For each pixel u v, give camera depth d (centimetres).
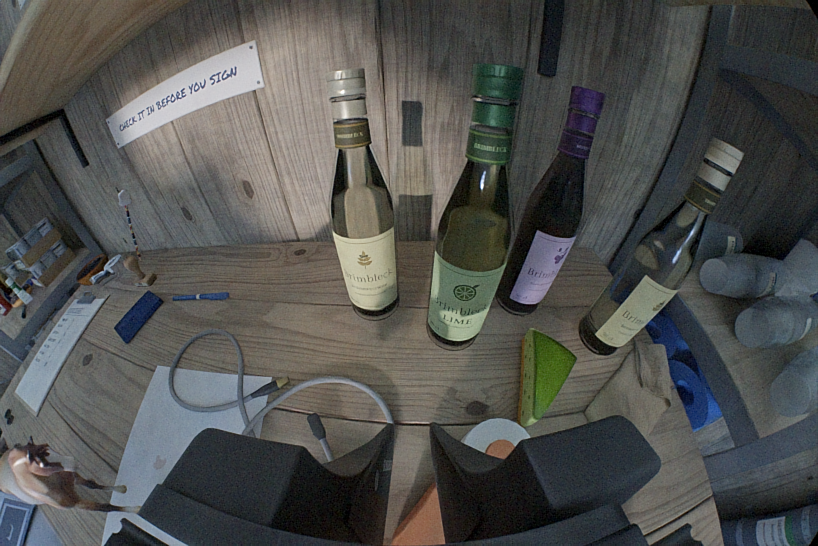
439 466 8.3
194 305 33.1
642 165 27.3
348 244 21.5
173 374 23.9
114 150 29.2
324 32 21.1
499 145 12.4
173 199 38.9
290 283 35.9
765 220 23.1
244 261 40.8
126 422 18.0
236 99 26.6
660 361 20.1
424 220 40.9
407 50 22.7
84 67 13.4
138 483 13.3
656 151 24.9
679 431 14.3
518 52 21.0
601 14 14.5
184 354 26.4
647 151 25.5
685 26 10.1
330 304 32.8
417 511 13.2
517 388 22.7
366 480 5.2
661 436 14.8
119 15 9.3
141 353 25.9
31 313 25.8
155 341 27.7
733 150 6.6
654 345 22.2
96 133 25.6
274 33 20.6
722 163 7.7
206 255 43.3
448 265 18.2
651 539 8.0
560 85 22.8
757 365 12.1
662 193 26.5
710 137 19.2
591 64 19.6
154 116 26.1
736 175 20.8
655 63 16.0
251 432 19.5
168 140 29.9
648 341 23.7
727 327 17.9
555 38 18.0
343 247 22.2
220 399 22.3
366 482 5.2
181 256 44.0
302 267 38.5
